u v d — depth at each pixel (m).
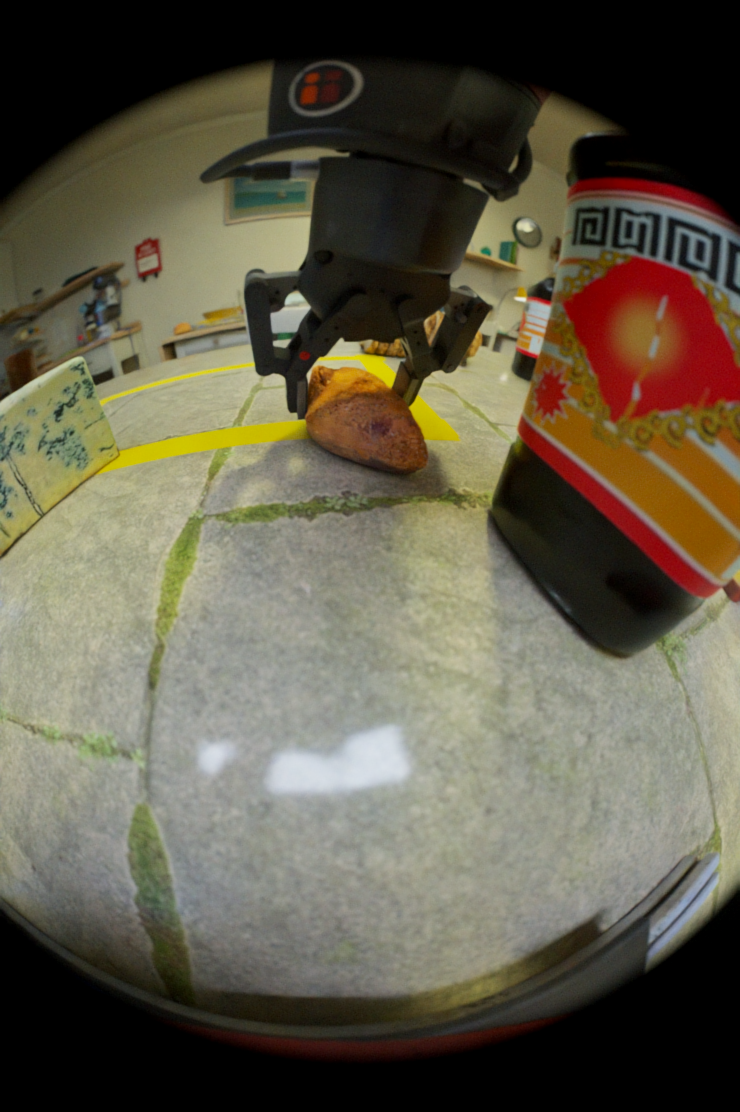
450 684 0.087
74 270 0.653
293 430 0.205
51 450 0.130
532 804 0.058
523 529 0.111
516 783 0.064
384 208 0.053
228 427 0.214
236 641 0.095
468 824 0.057
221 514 0.140
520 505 0.111
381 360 0.399
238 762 0.068
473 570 0.120
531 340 0.364
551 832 0.050
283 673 0.089
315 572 0.117
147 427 0.231
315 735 0.076
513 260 1.119
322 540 0.129
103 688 0.076
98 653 0.085
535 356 0.378
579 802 0.055
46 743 0.054
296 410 0.182
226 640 0.095
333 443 0.164
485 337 1.446
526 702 0.082
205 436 0.203
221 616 0.101
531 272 1.272
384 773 0.069
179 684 0.082
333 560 0.121
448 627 0.102
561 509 0.089
